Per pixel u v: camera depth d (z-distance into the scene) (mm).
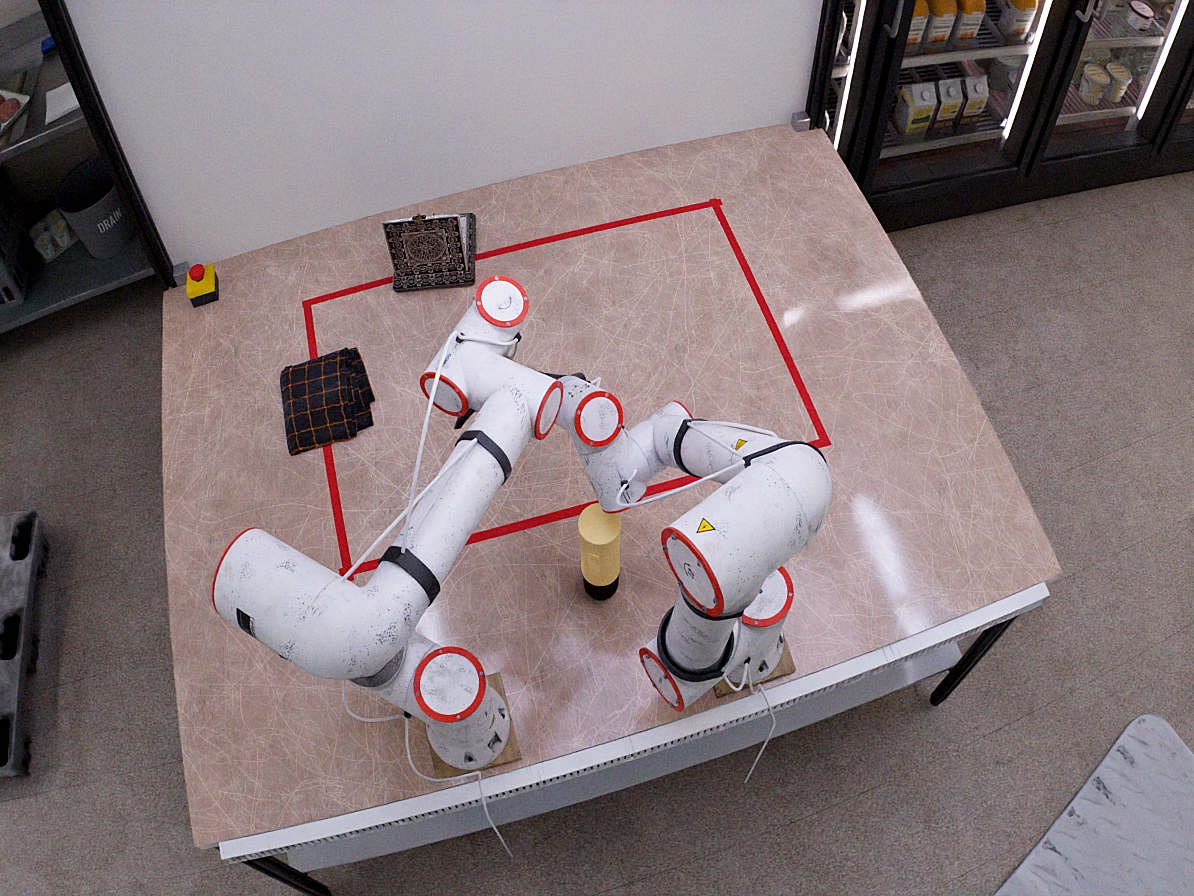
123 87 1686
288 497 1835
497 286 1336
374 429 1916
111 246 2907
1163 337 3082
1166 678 2435
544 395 1249
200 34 1668
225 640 1678
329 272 2132
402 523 1809
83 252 2963
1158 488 2762
